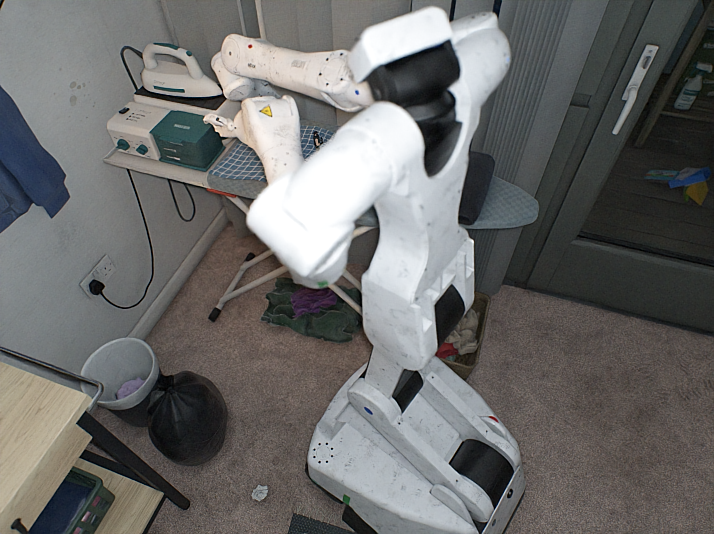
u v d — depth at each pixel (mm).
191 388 1598
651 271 1923
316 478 1451
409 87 607
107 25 1514
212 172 1438
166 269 2144
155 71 1485
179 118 1471
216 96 1501
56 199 1423
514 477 1437
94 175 1617
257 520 1642
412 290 804
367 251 2223
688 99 2637
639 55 1360
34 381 1022
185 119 1467
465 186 1309
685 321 2064
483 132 1526
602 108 1524
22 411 980
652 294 2013
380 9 1339
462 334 1842
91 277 1710
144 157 1541
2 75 1243
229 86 1118
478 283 2046
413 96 618
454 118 705
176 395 1550
